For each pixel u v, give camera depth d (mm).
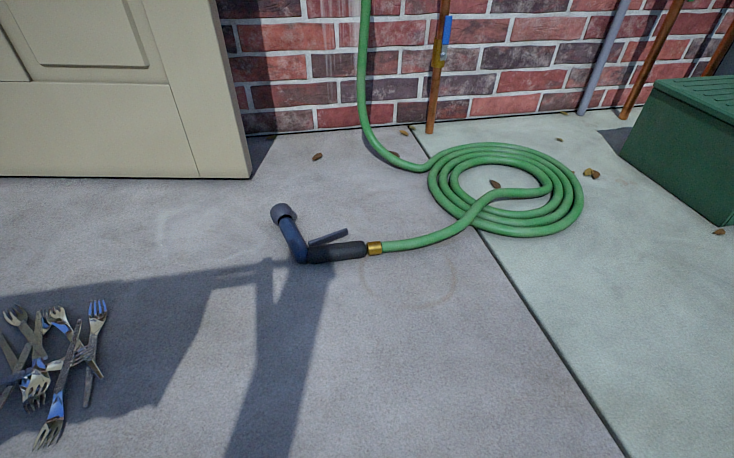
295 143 1122
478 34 1103
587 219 890
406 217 876
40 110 827
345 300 690
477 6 1052
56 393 532
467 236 832
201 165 927
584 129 1249
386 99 1168
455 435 521
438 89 1102
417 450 506
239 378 574
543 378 588
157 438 508
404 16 1028
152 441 505
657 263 786
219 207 884
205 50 754
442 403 554
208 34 735
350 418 534
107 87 797
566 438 522
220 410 537
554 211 877
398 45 1072
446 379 582
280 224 801
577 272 761
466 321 663
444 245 808
